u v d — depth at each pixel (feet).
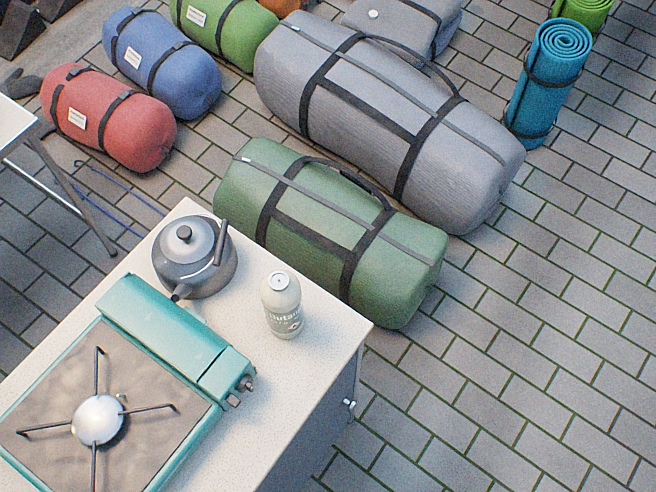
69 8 8.564
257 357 3.821
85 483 3.310
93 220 6.352
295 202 6.215
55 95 7.084
